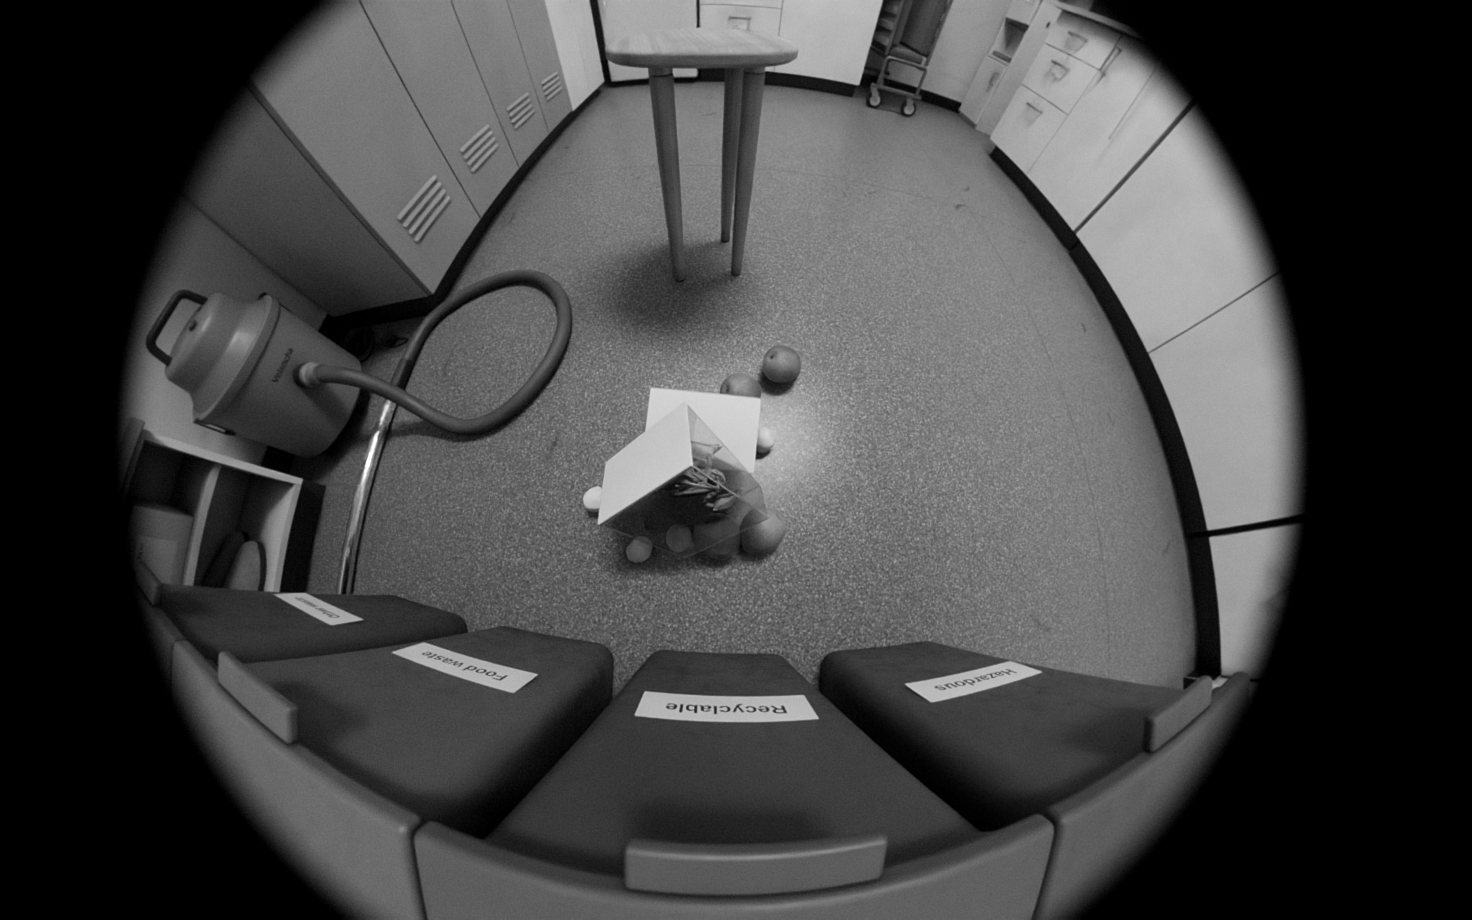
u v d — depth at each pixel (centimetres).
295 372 37.6
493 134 65.3
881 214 83.4
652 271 71.4
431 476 54.4
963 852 6.3
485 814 11.1
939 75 127.1
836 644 46.4
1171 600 43.4
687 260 72.8
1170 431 56.9
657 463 34.2
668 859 6.7
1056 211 90.4
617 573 49.9
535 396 60.2
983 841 6.5
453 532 51.0
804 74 121.0
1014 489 54.8
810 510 53.6
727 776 15.2
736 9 91.2
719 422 42.4
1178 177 34.7
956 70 120.0
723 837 10.1
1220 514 37.3
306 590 44.3
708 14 94.1
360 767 8.3
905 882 5.8
